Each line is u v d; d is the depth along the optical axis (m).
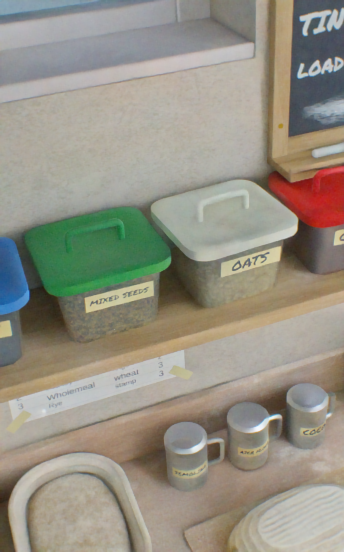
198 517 1.210
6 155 0.961
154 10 1.092
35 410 1.201
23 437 1.223
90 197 1.039
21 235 1.029
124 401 1.267
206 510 1.220
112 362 0.944
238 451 1.265
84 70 0.948
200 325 0.986
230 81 1.027
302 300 1.021
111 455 1.288
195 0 1.105
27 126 0.952
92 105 0.970
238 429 1.236
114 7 1.071
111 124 0.994
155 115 1.011
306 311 1.028
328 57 1.052
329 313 1.344
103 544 1.084
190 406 1.299
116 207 1.034
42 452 1.223
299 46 1.025
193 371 1.291
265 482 1.262
